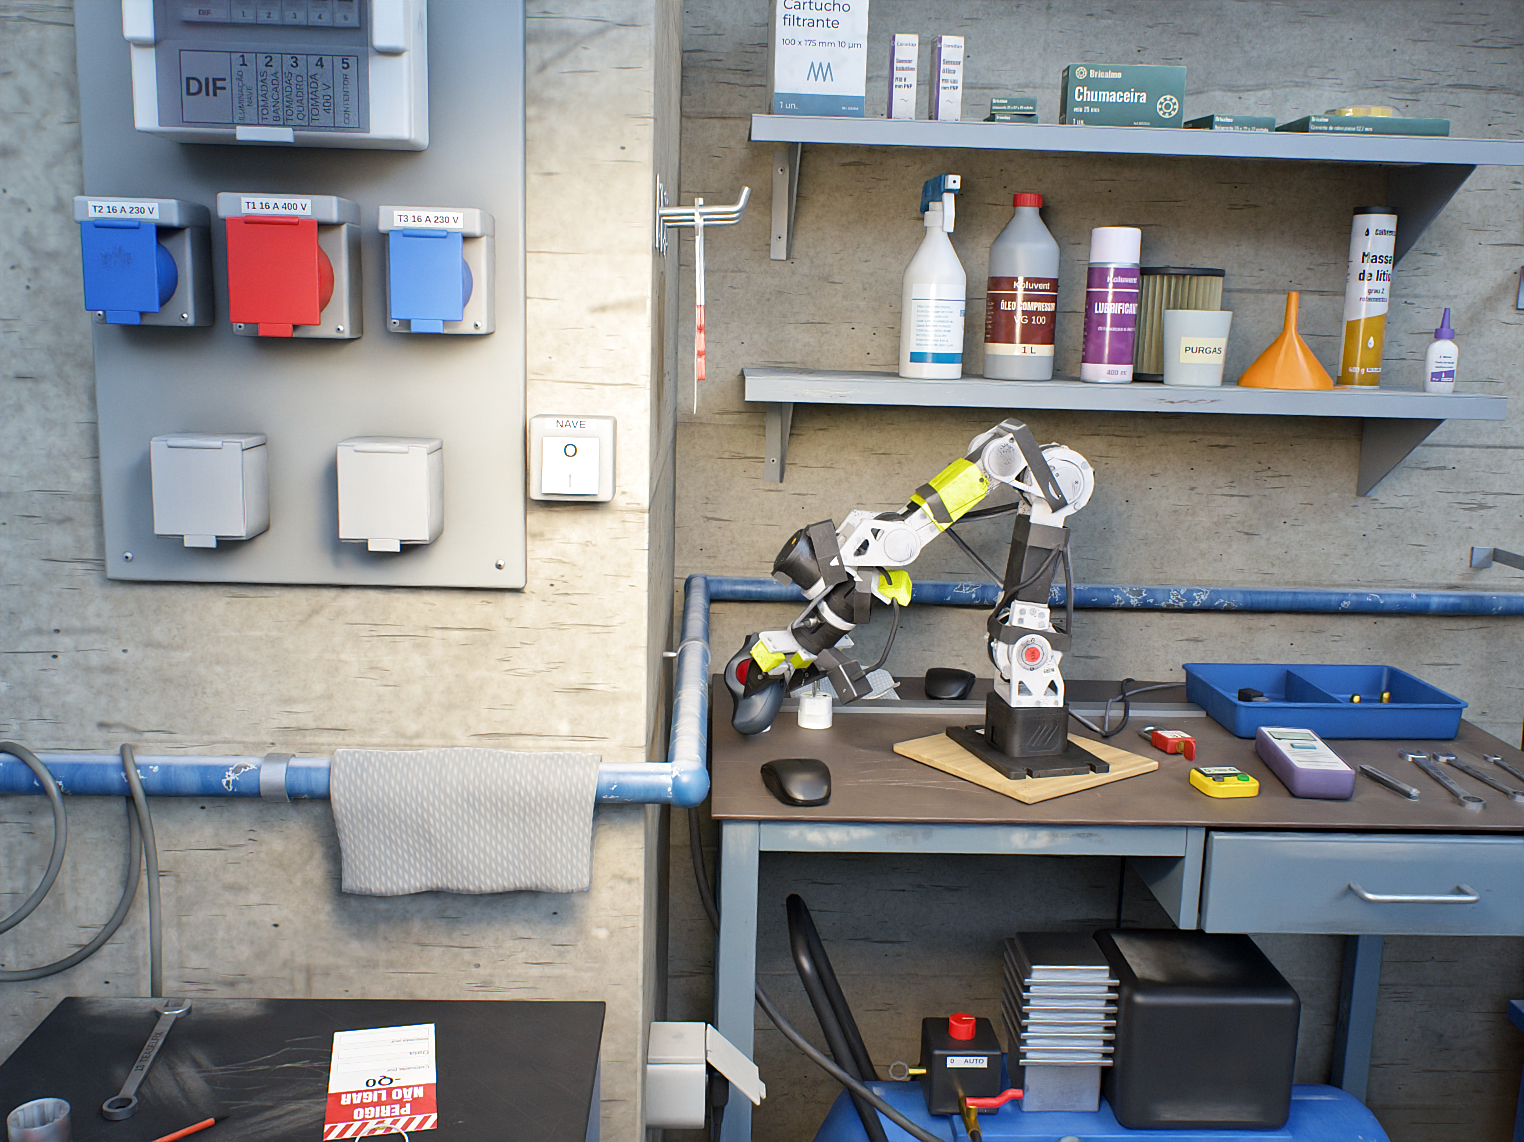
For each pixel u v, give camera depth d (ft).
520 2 3.568
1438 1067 7.360
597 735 3.987
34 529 3.826
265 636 3.902
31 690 3.906
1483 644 6.952
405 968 4.093
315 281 3.399
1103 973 5.810
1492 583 6.897
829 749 5.648
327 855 4.023
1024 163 6.457
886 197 6.463
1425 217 6.176
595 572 3.903
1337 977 7.247
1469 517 6.833
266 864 4.021
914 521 5.241
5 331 3.730
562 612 3.920
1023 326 5.956
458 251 3.399
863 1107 5.697
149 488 3.753
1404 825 4.985
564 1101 3.354
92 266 3.375
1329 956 7.224
